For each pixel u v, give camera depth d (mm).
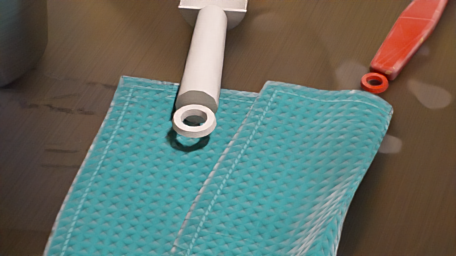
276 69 706
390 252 599
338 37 730
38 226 610
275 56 716
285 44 724
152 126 666
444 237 607
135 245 600
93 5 752
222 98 684
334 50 720
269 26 738
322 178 629
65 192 629
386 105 671
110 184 631
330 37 730
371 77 694
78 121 670
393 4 756
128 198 624
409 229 611
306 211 614
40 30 695
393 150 655
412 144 659
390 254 598
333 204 602
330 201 609
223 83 696
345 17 745
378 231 610
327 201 611
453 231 610
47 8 749
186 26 737
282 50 720
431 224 614
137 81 694
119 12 747
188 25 738
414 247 602
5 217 615
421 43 717
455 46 724
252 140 656
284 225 609
